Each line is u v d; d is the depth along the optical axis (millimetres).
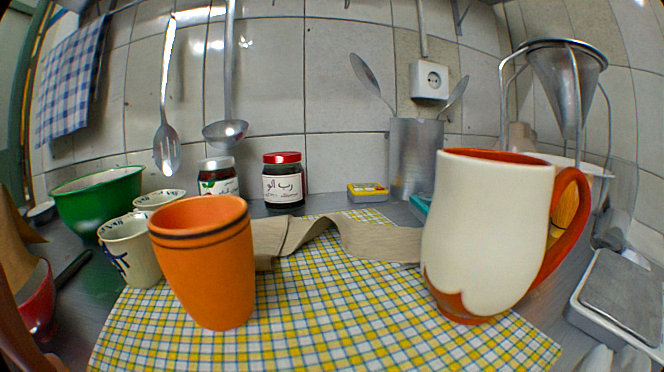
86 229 212
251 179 477
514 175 102
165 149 379
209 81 409
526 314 139
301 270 235
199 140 431
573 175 105
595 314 83
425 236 157
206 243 122
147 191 418
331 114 490
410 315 167
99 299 137
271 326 158
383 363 124
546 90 300
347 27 451
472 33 528
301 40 436
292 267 240
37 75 182
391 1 457
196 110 415
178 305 164
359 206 429
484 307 119
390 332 151
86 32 218
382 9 457
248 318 161
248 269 152
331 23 441
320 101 478
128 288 167
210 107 423
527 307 147
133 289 168
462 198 124
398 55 494
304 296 195
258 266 221
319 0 420
